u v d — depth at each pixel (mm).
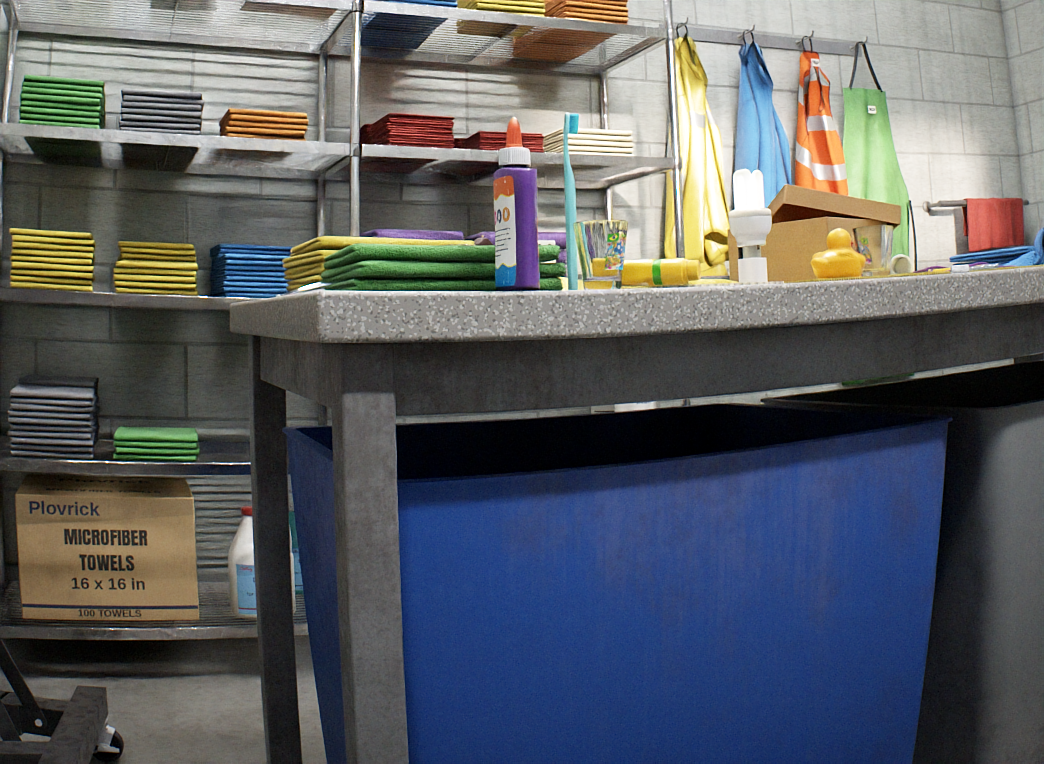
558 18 2771
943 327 1033
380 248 891
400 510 824
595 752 843
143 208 2673
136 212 2663
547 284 929
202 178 2755
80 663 2108
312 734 1817
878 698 970
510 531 856
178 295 2259
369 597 745
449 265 903
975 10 4056
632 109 3320
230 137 2366
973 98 3936
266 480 1248
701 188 3133
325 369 890
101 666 2108
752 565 939
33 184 2569
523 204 857
